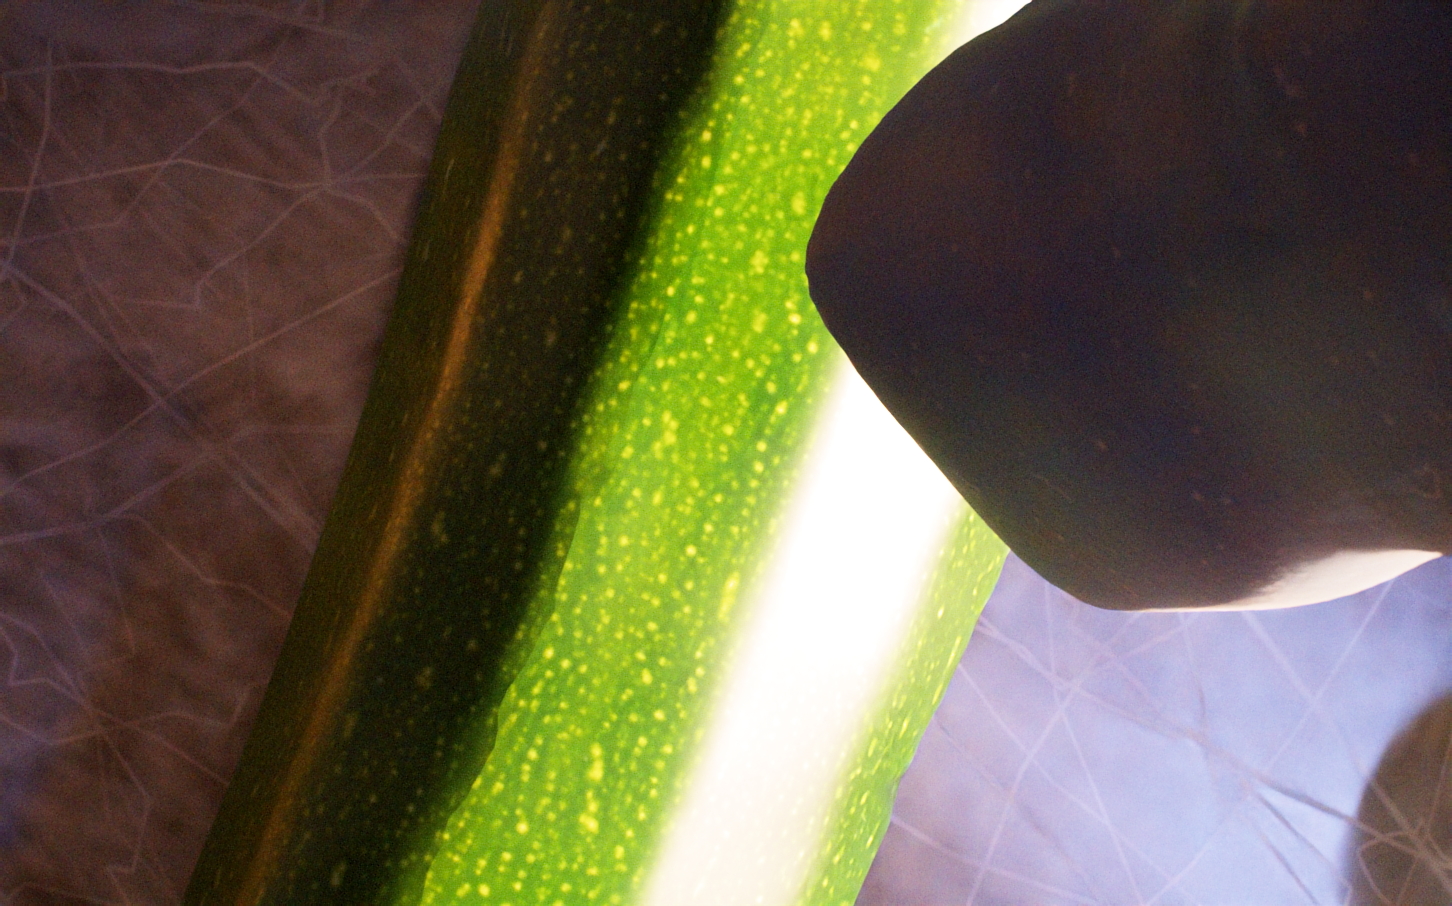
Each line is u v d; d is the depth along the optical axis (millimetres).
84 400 147
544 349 116
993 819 155
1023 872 155
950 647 126
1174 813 158
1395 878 160
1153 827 157
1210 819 158
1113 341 65
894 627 120
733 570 114
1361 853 160
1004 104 68
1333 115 50
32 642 144
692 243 115
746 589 114
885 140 75
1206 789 159
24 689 143
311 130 154
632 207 116
